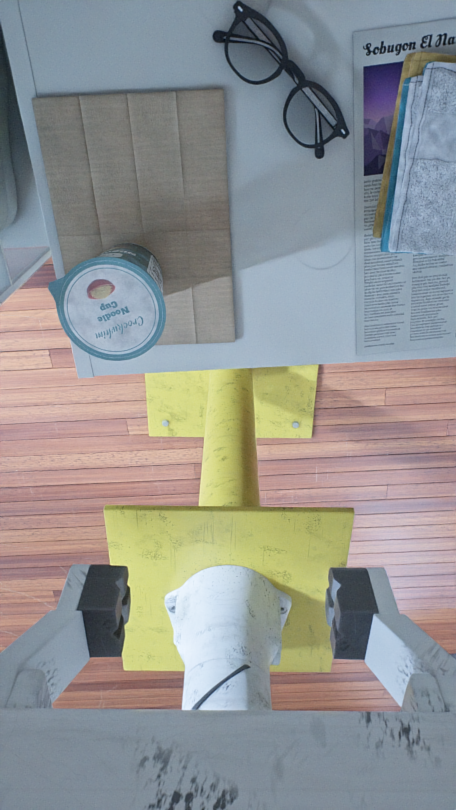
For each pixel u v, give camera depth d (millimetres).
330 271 582
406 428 1677
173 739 103
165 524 785
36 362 1572
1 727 105
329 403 1636
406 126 497
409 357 630
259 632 762
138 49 487
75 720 107
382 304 598
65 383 1604
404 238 538
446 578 1983
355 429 1679
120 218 552
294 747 102
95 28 479
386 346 622
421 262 576
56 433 1687
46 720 107
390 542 1900
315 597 856
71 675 142
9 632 2123
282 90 502
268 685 717
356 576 150
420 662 128
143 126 512
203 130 514
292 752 102
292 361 633
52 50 487
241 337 618
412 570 1964
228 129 517
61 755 101
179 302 594
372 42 483
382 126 515
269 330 614
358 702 2334
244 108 509
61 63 492
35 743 102
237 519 780
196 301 593
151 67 493
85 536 1887
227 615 762
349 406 1641
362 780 98
